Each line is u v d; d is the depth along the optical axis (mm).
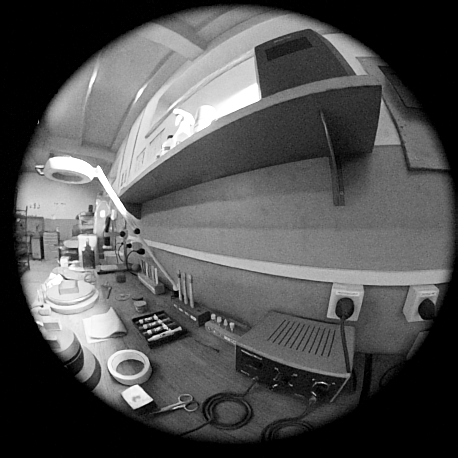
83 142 1957
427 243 163
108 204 2063
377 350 198
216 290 546
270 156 357
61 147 1560
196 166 426
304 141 270
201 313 438
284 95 166
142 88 1212
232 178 509
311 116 190
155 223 884
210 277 566
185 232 670
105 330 278
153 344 291
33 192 2136
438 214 141
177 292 615
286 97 165
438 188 136
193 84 1049
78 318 283
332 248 318
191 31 566
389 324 199
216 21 480
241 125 235
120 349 242
